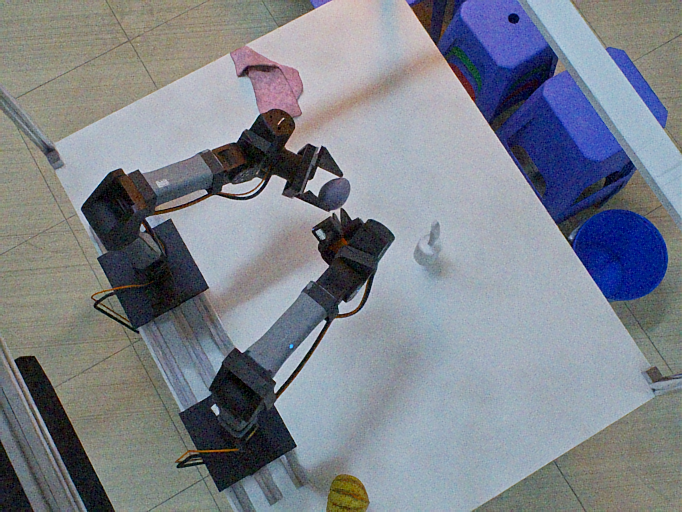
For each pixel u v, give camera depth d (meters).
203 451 1.546
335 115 1.795
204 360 1.630
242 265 1.710
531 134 2.185
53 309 2.530
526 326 1.683
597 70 0.696
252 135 1.394
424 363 1.662
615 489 2.410
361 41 1.840
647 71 2.744
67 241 2.584
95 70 2.731
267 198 1.747
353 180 1.758
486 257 1.718
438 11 2.470
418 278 1.706
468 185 1.757
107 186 1.254
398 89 1.812
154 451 2.427
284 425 1.594
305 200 1.514
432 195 1.751
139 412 2.455
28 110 2.694
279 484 1.602
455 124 1.792
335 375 1.655
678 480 2.417
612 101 0.689
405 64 1.827
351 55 1.831
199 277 1.666
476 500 1.597
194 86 1.810
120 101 2.704
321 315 1.232
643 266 2.436
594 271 2.569
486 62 2.177
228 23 2.777
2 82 2.718
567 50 0.700
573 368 1.662
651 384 1.638
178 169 1.312
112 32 2.766
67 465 2.409
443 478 1.607
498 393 1.648
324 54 1.832
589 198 2.297
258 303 1.690
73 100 2.704
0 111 2.692
